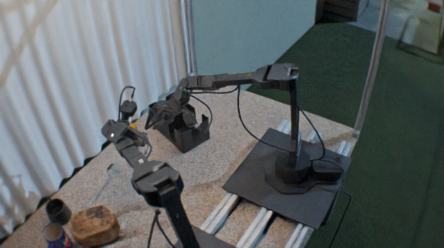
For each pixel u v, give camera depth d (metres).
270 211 1.214
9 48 0.975
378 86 3.060
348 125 2.672
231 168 1.428
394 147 2.465
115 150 1.518
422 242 1.879
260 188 1.287
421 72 3.245
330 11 4.239
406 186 2.176
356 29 3.946
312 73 3.228
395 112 2.773
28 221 1.214
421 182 2.188
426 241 1.879
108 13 1.308
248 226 1.215
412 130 2.596
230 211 1.259
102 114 1.477
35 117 1.168
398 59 3.432
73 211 1.264
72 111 1.319
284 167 1.252
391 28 3.997
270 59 3.271
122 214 1.260
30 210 1.231
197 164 1.449
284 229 1.198
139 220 1.241
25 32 1.011
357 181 2.245
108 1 1.280
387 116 2.738
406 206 2.050
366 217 2.020
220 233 1.197
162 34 1.658
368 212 2.048
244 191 1.279
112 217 1.134
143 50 1.556
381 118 2.721
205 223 1.184
